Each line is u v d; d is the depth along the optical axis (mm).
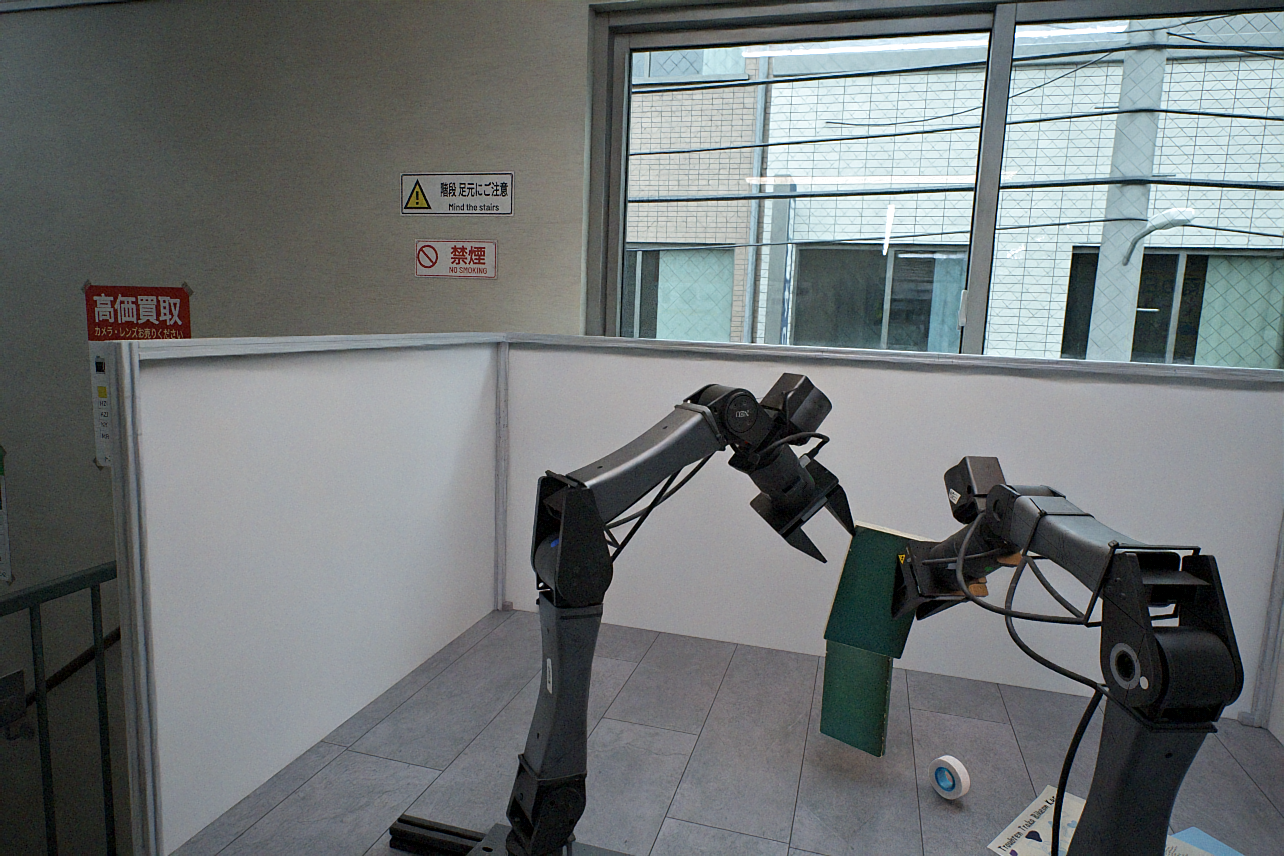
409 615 1462
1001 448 1479
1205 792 1195
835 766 1225
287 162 1971
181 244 2094
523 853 853
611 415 1687
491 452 1734
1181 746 653
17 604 1237
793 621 1633
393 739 1251
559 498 846
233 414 1017
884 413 1530
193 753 997
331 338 1160
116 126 2105
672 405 1647
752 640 1663
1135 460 1418
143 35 2044
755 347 1563
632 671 1522
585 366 1690
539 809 839
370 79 1878
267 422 1077
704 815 1092
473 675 1479
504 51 1776
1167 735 647
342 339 1185
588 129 1766
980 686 1517
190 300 2109
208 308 2096
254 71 1965
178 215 2085
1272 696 1388
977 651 1537
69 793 2484
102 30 2079
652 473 850
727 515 1643
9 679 1231
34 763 2512
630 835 1044
